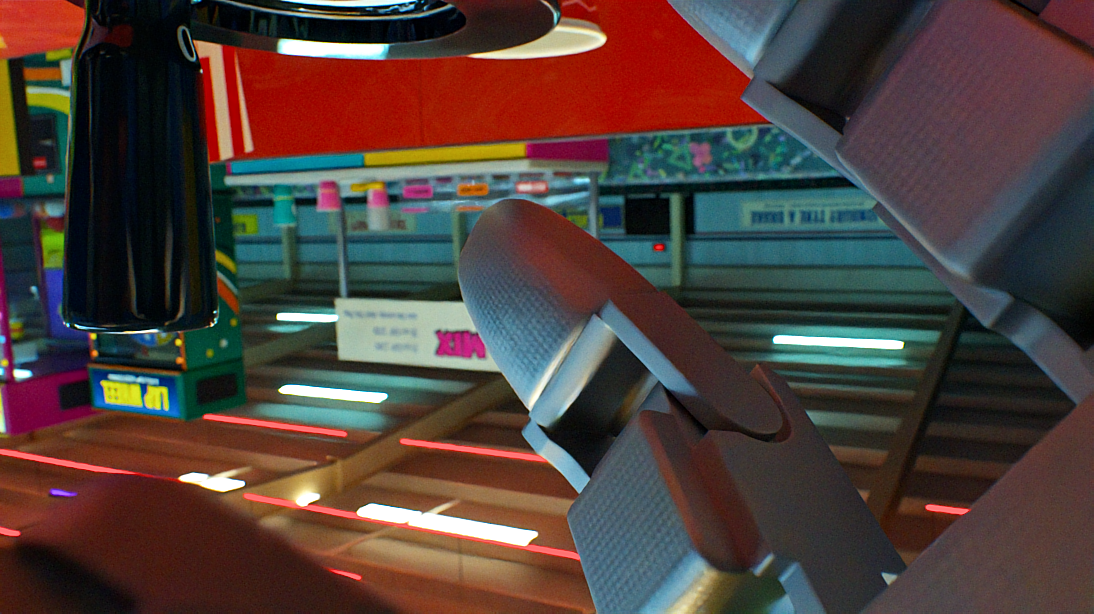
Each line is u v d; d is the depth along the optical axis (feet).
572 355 0.406
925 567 0.208
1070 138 0.226
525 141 3.865
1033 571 0.170
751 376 0.400
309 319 80.960
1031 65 0.239
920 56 0.273
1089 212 0.238
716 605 0.317
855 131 0.289
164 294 0.478
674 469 0.333
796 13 0.327
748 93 0.342
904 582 0.212
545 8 0.571
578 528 0.371
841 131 0.331
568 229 0.445
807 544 0.315
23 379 13.019
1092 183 0.231
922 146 0.264
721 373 0.388
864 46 0.343
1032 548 0.174
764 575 0.306
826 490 0.352
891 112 0.278
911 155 0.267
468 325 11.538
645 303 0.406
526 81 3.828
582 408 0.422
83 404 13.805
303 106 4.439
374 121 4.242
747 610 0.325
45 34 3.165
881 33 0.342
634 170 10.481
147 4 0.473
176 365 12.601
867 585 0.314
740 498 0.320
